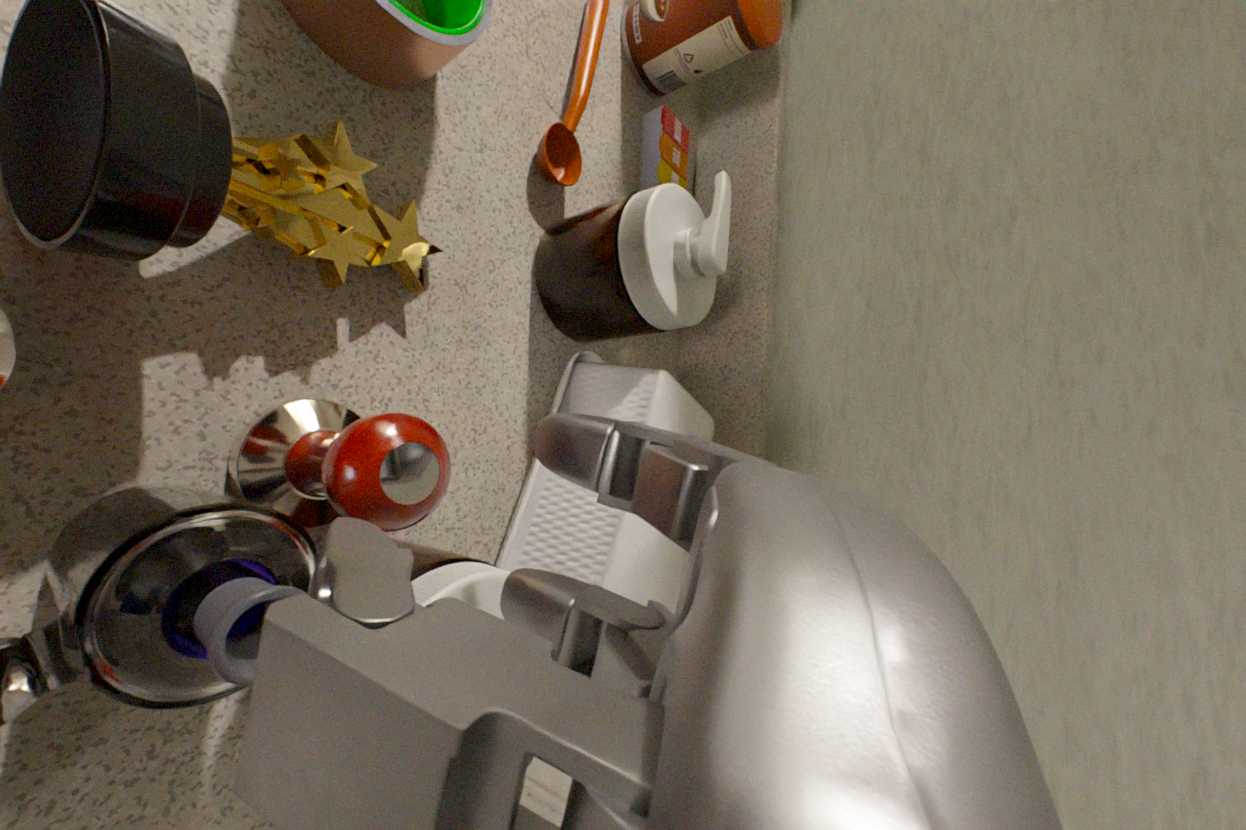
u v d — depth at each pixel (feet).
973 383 1.155
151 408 0.617
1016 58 1.230
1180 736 0.869
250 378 0.698
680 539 0.398
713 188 1.649
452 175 0.960
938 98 1.325
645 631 0.469
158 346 0.623
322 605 0.233
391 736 0.189
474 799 0.197
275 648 0.212
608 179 1.341
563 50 1.211
